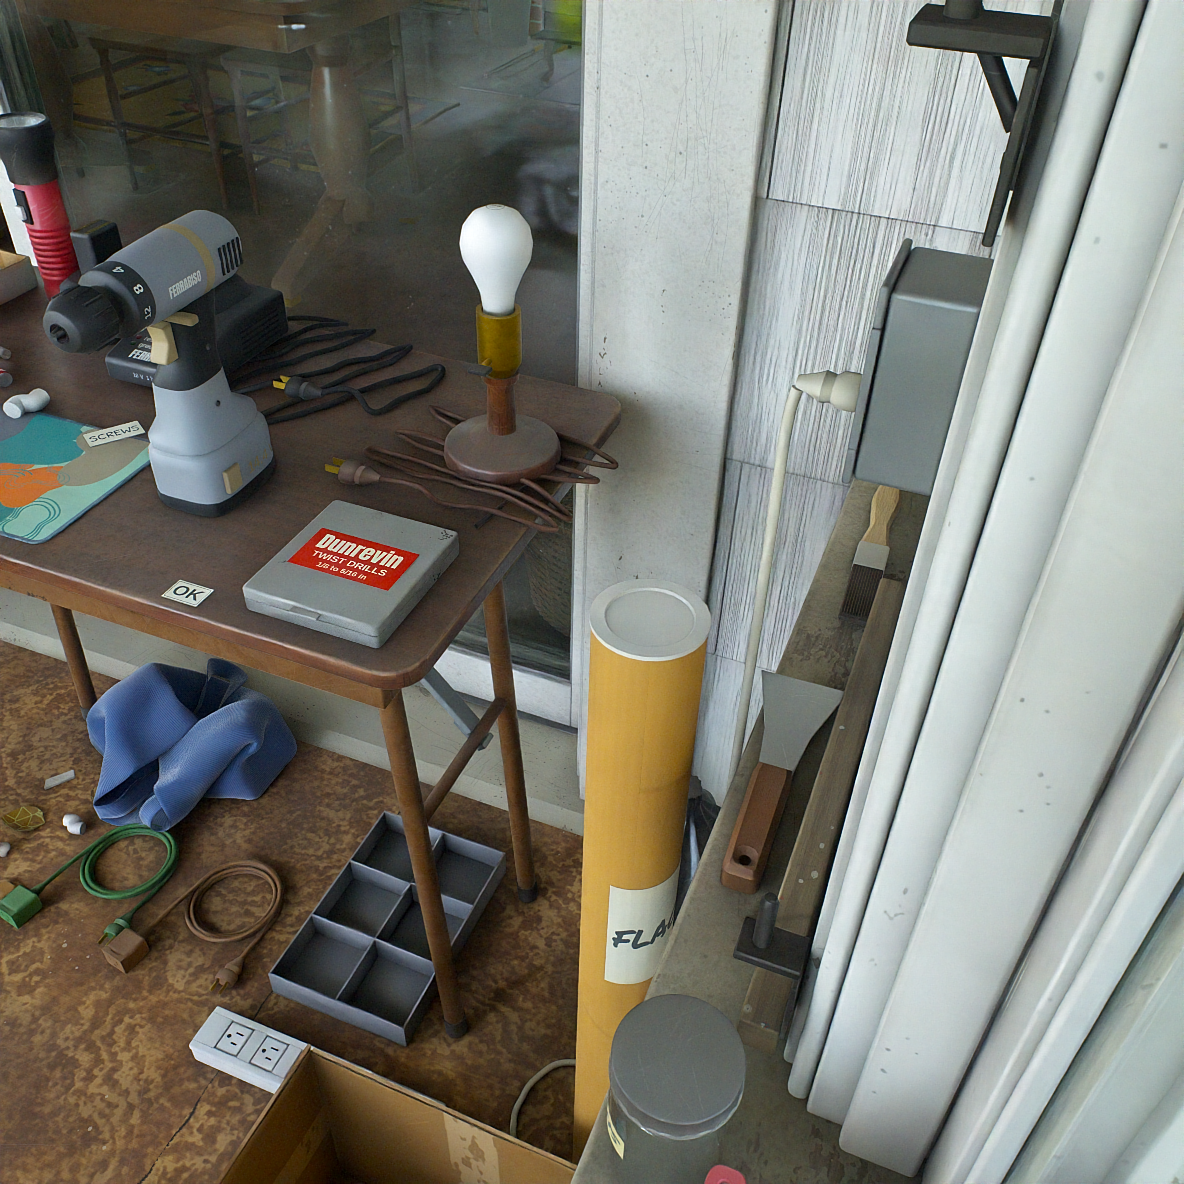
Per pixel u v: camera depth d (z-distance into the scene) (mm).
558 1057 1332
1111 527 307
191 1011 1363
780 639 1335
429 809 1139
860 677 763
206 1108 1272
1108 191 271
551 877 1533
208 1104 1275
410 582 847
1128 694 337
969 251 998
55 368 1135
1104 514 306
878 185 986
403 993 1386
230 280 1137
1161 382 280
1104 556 313
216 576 880
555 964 1429
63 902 1478
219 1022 1316
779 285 1080
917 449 579
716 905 666
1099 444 295
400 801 1090
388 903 1488
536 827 1600
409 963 1404
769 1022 561
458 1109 1279
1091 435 301
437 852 1531
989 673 367
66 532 919
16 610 1917
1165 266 264
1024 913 408
